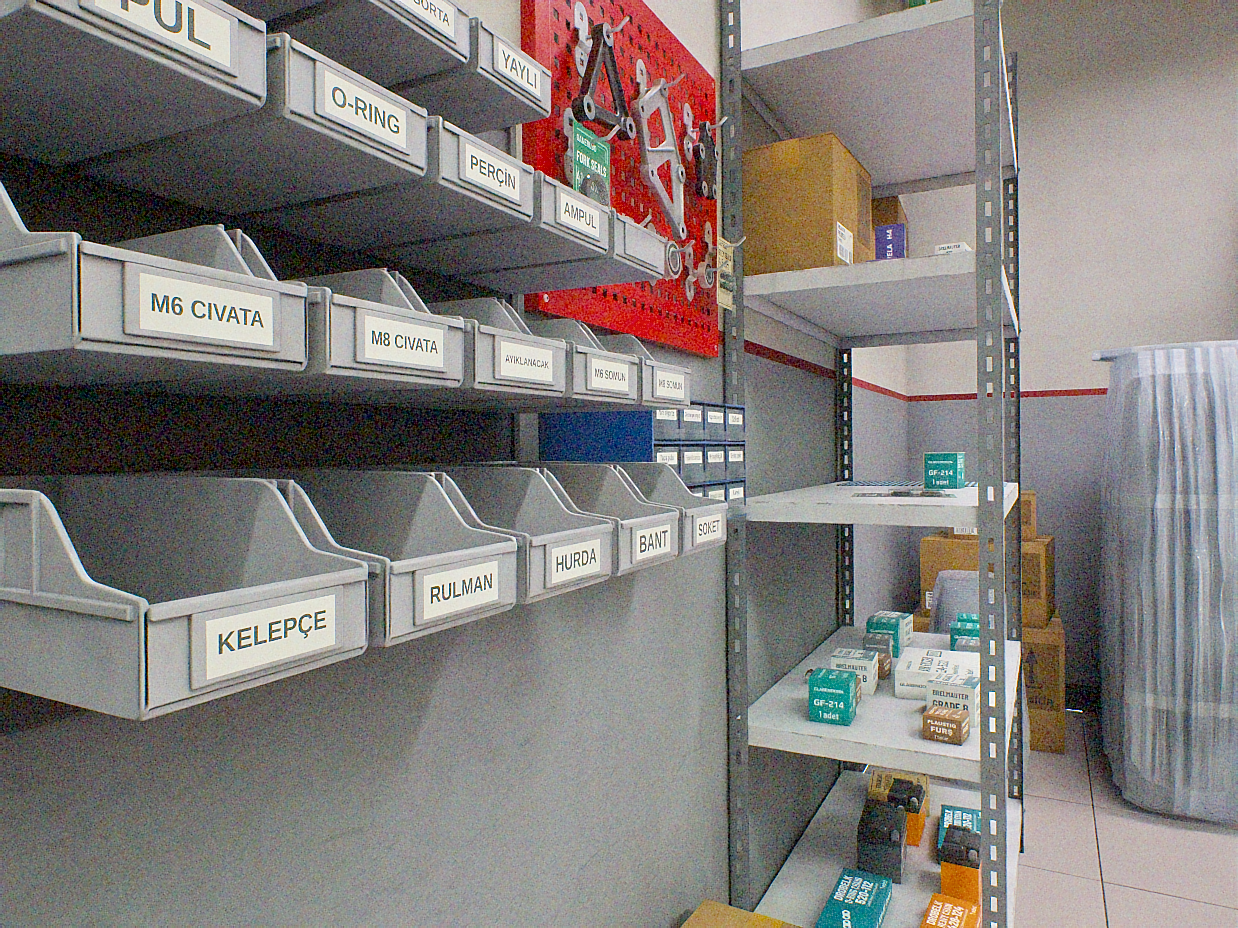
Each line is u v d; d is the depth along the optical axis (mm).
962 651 1764
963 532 2905
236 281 336
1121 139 3019
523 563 466
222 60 359
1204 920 1732
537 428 935
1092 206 3065
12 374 385
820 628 2078
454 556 404
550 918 952
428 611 387
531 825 918
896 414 3137
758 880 1626
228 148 435
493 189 535
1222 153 2878
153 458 521
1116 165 3028
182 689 279
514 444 867
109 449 497
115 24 320
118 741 513
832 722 1454
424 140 479
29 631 298
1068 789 2397
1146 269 2988
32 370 364
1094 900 1812
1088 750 2702
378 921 709
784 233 1452
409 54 590
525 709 910
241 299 338
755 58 1435
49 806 477
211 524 400
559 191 607
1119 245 3026
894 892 1634
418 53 589
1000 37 1350
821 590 2090
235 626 295
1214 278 2893
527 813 912
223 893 577
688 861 1314
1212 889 1851
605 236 674
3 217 303
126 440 506
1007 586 2066
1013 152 1868
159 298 307
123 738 515
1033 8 3150
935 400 3332
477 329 481
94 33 315
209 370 365
